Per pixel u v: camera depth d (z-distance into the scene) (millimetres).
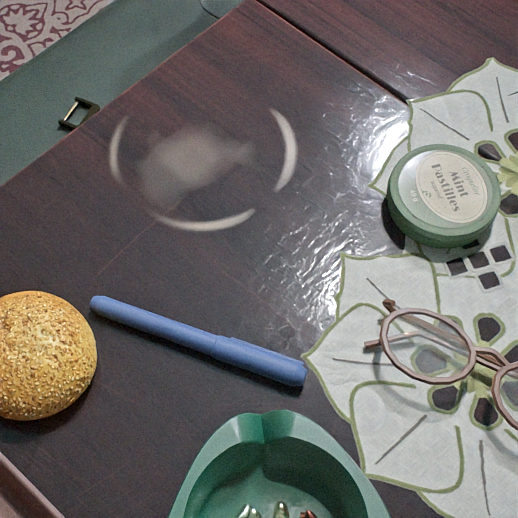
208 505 424
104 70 806
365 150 544
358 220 518
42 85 799
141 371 469
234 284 496
